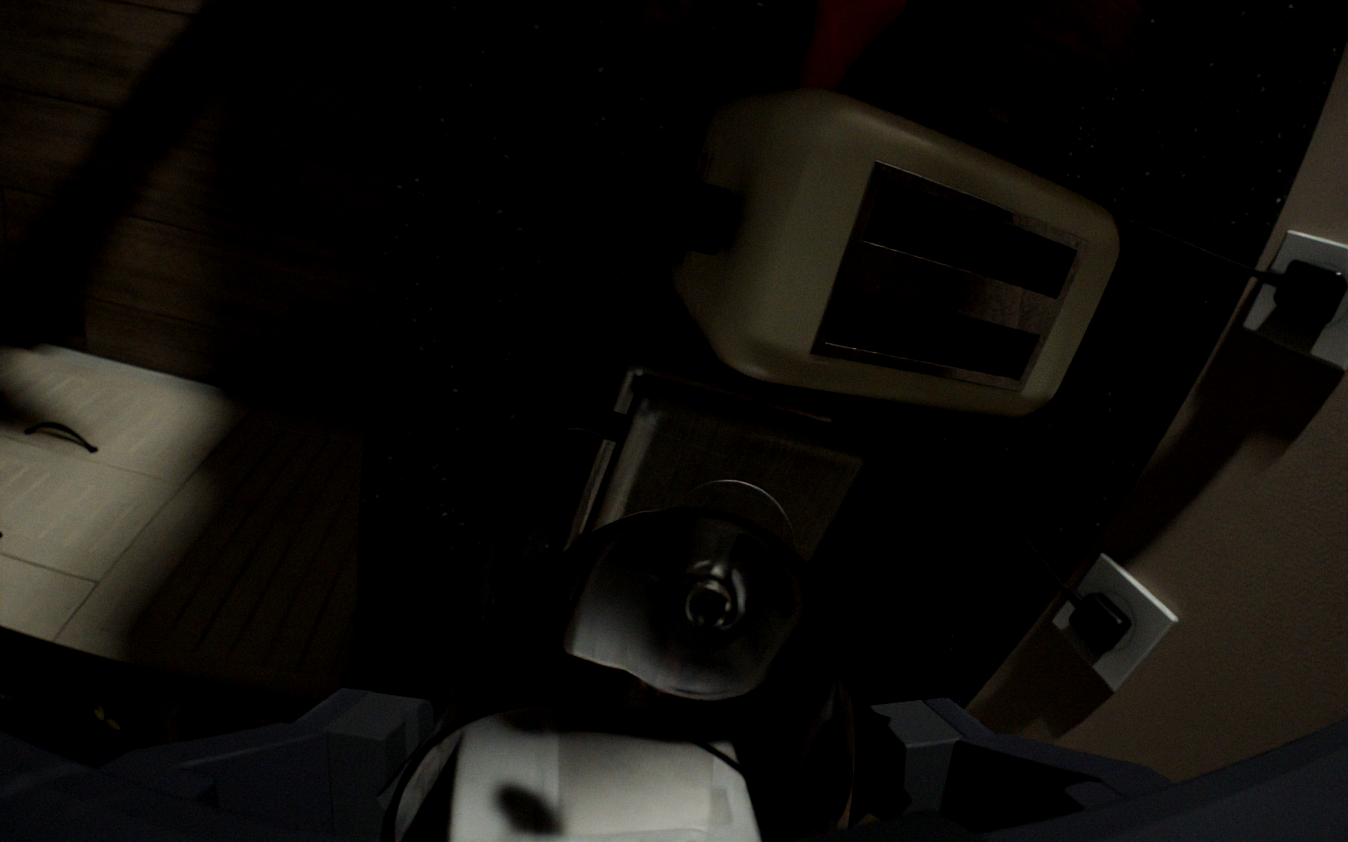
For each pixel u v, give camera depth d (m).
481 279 0.420
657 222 0.433
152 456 0.866
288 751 0.054
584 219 0.419
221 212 1.071
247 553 0.790
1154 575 0.374
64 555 0.609
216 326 1.167
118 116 0.918
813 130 0.247
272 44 0.964
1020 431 0.519
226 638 0.647
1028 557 0.475
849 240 0.270
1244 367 0.343
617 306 0.455
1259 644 0.287
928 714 0.076
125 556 0.668
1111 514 0.419
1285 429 0.307
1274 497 0.305
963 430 0.592
